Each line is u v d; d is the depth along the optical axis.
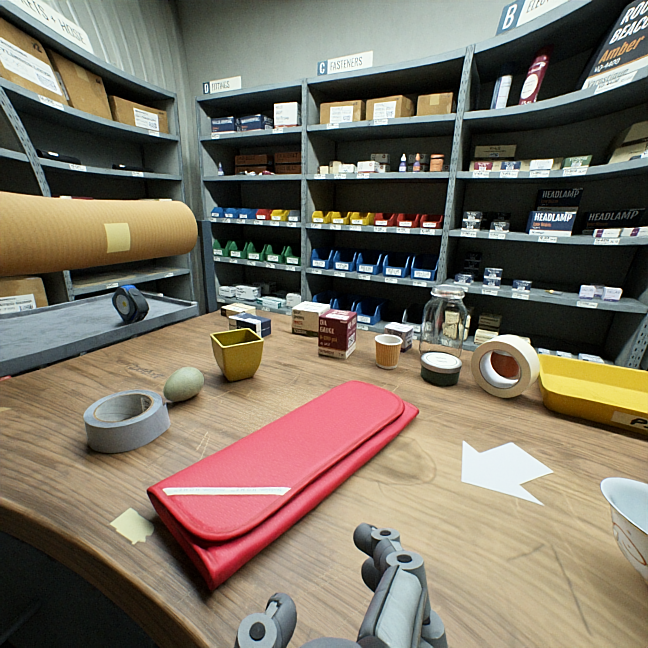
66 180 2.351
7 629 0.463
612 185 1.906
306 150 2.209
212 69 2.907
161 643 0.340
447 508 0.438
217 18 2.772
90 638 0.431
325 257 2.616
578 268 2.051
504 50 1.687
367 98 2.348
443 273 2.008
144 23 2.719
